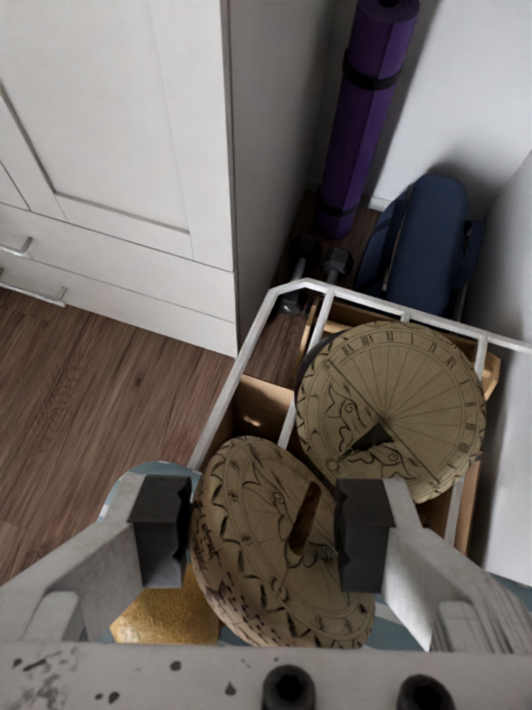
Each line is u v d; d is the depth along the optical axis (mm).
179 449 1157
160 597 229
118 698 56
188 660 61
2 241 1006
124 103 573
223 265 810
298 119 962
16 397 1194
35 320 1274
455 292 1095
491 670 59
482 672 59
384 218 1270
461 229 1144
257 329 344
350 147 1092
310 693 54
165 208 733
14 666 60
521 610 75
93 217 808
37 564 84
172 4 438
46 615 75
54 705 55
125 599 97
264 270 1142
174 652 62
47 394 1199
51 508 1099
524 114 1056
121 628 227
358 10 856
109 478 1127
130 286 1001
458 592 79
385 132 1207
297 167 1146
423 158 1239
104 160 679
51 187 773
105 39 503
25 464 1134
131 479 106
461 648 69
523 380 786
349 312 964
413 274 1090
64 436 1161
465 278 1059
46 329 1265
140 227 788
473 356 912
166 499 101
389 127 1191
